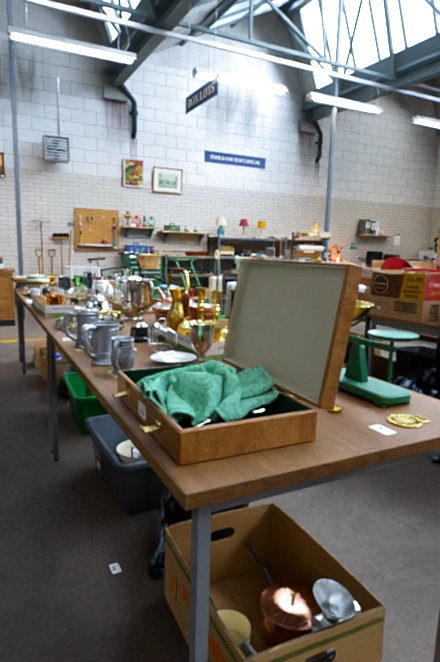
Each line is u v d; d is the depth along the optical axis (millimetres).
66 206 8595
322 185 11096
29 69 7987
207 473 753
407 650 1291
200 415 896
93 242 8889
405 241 12602
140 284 1760
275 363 1077
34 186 8302
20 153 8122
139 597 1462
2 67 7805
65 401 3303
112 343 1325
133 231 9228
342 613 1088
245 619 1308
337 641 1074
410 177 12325
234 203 10130
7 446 2538
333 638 1066
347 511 1981
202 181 9716
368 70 7883
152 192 9276
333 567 1306
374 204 11911
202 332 1309
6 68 7833
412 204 12508
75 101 8389
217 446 799
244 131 9970
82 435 2712
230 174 9978
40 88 8105
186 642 1299
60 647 1272
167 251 9327
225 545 1532
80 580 1530
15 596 1453
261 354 1134
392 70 8144
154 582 1530
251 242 10467
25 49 7913
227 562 1545
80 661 1231
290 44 10139
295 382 1003
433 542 1782
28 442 2596
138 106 8899
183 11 5815
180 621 1333
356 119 11245
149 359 1523
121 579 1540
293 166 10652
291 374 1019
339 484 2212
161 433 850
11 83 6404
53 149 8137
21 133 8081
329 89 9682
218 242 9499
